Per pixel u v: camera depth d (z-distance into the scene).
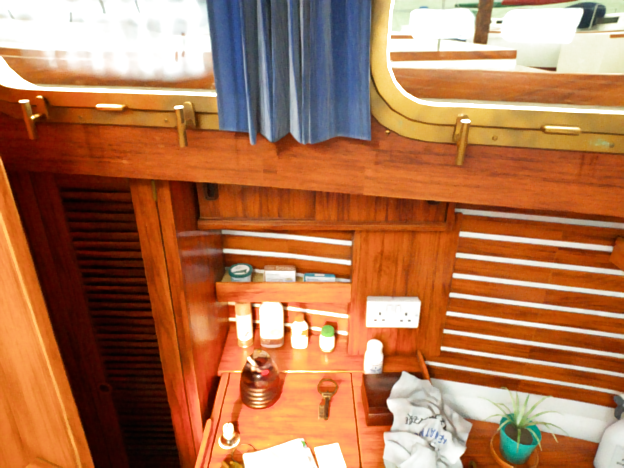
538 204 0.542
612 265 1.090
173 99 0.557
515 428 1.210
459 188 0.555
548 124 0.483
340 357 1.292
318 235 1.233
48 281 0.901
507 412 1.344
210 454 1.005
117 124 0.598
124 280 0.907
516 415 1.220
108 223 0.848
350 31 0.455
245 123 0.534
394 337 1.273
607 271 1.105
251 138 0.497
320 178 0.590
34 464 0.614
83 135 0.621
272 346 1.321
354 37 0.454
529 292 1.168
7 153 0.652
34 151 0.644
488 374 1.308
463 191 0.556
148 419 1.156
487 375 1.308
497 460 1.212
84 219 0.852
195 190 0.994
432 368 1.341
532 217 1.089
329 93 0.489
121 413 1.163
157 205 0.836
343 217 1.003
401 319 1.211
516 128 0.494
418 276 1.185
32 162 0.653
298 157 0.584
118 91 0.566
